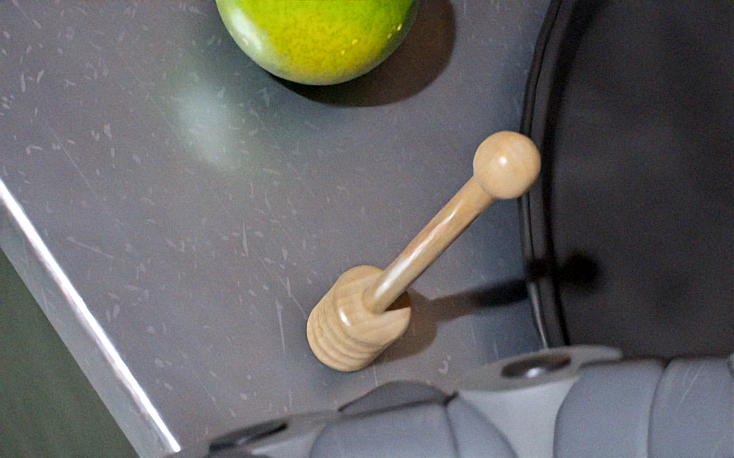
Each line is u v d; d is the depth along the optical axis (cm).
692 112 37.0
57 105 30.8
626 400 9.4
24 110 30.4
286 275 31.0
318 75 30.6
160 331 29.3
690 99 37.1
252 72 33.0
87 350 29.6
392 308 28.7
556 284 32.8
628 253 34.1
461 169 34.0
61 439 51.1
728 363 9.0
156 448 28.9
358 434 10.1
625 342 33.0
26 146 30.1
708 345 33.8
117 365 28.8
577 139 35.1
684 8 38.5
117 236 29.9
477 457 9.9
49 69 31.1
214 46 32.9
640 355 33.0
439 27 35.7
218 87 32.5
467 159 34.2
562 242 33.6
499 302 32.7
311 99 33.3
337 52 29.9
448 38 35.6
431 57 35.1
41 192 29.7
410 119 34.1
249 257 30.9
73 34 31.7
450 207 23.3
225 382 29.4
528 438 9.9
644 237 34.5
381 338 28.3
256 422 29.2
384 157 33.3
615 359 9.9
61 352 43.6
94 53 31.7
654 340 33.3
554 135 34.7
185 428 28.6
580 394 9.7
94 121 30.9
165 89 31.9
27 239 29.3
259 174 31.9
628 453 9.2
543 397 9.9
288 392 29.8
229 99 32.4
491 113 35.1
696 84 37.5
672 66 37.4
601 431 9.4
